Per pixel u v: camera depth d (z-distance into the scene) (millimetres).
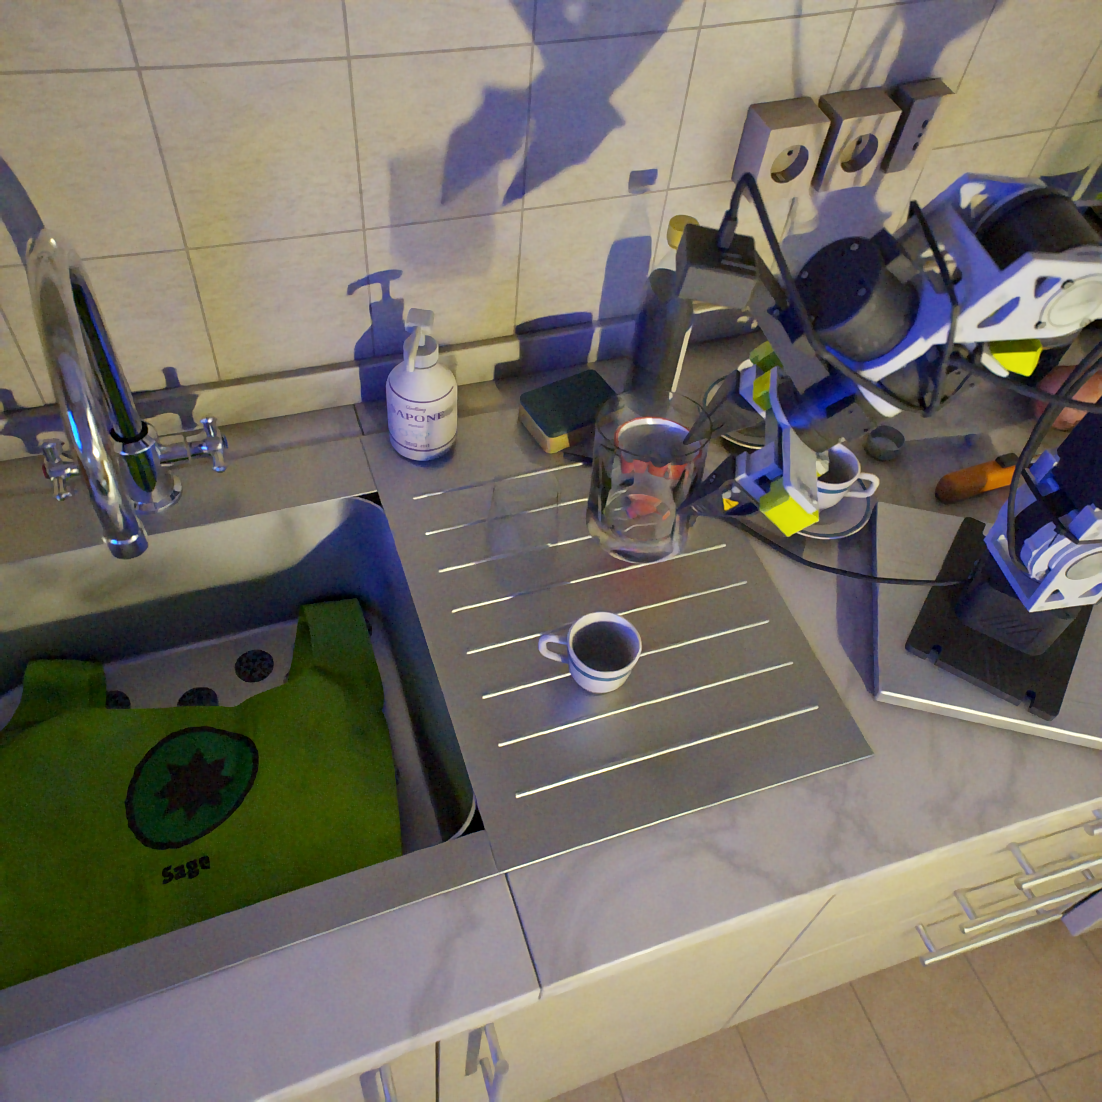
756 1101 1503
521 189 934
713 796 812
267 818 893
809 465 639
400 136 855
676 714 856
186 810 916
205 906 867
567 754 823
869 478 979
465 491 989
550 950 731
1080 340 1221
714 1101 1498
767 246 1098
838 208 1092
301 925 725
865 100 971
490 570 932
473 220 941
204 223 856
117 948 849
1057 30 1018
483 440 1034
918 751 858
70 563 918
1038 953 1676
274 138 821
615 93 893
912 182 1102
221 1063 673
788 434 640
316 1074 673
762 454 640
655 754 829
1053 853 1207
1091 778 859
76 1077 664
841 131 956
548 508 985
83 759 934
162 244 858
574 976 722
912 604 933
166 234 853
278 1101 679
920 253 586
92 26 723
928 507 1034
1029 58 1031
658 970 990
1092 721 873
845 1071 1539
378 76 811
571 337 1084
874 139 987
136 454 885
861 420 620
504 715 840
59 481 883
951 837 813
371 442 1019
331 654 1045
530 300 1039
